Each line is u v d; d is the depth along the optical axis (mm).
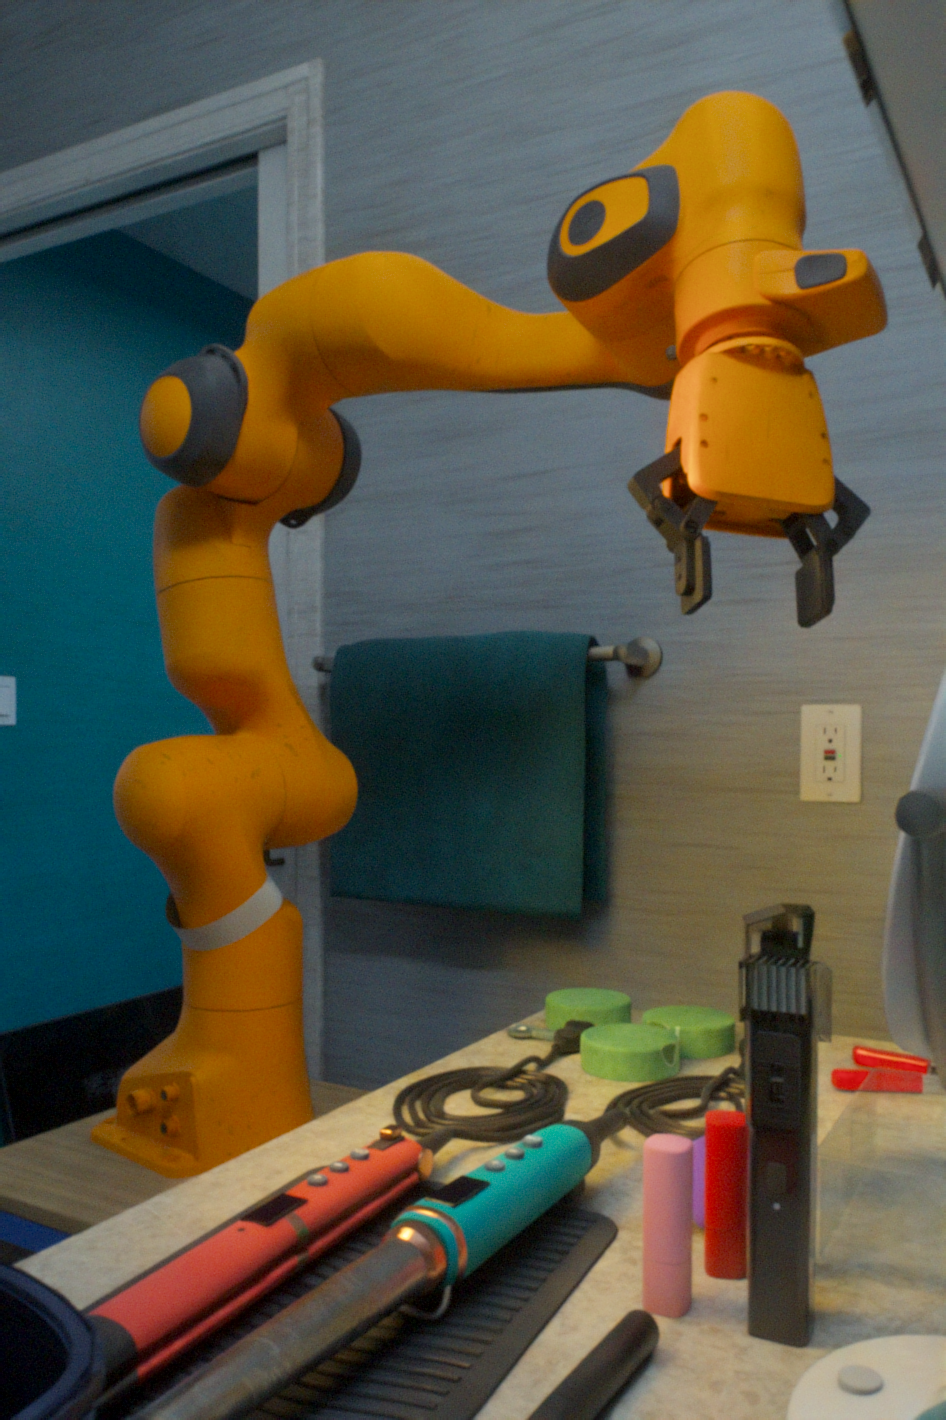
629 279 740
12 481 2598
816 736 1289
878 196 1248
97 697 2831
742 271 681
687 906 1375
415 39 1536
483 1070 824
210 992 989
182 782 922
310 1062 1644
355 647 1502
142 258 2935
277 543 1727
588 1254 537
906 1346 433
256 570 1024
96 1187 943
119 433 2877
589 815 1402
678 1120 735
